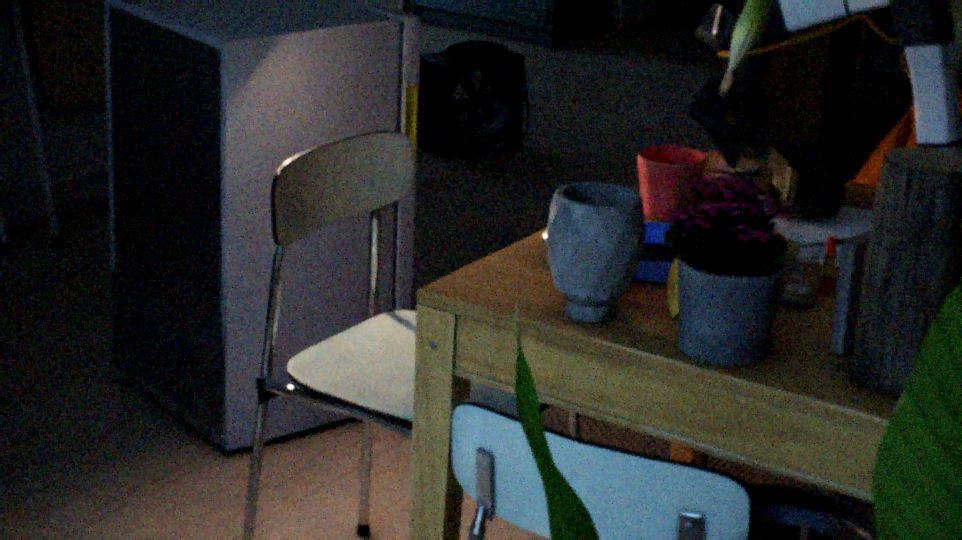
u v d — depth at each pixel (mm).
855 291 2381
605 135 6096
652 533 2010
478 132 5818
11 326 4338
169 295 3803
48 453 3721
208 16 3635
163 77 3657
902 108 5718
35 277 4646
